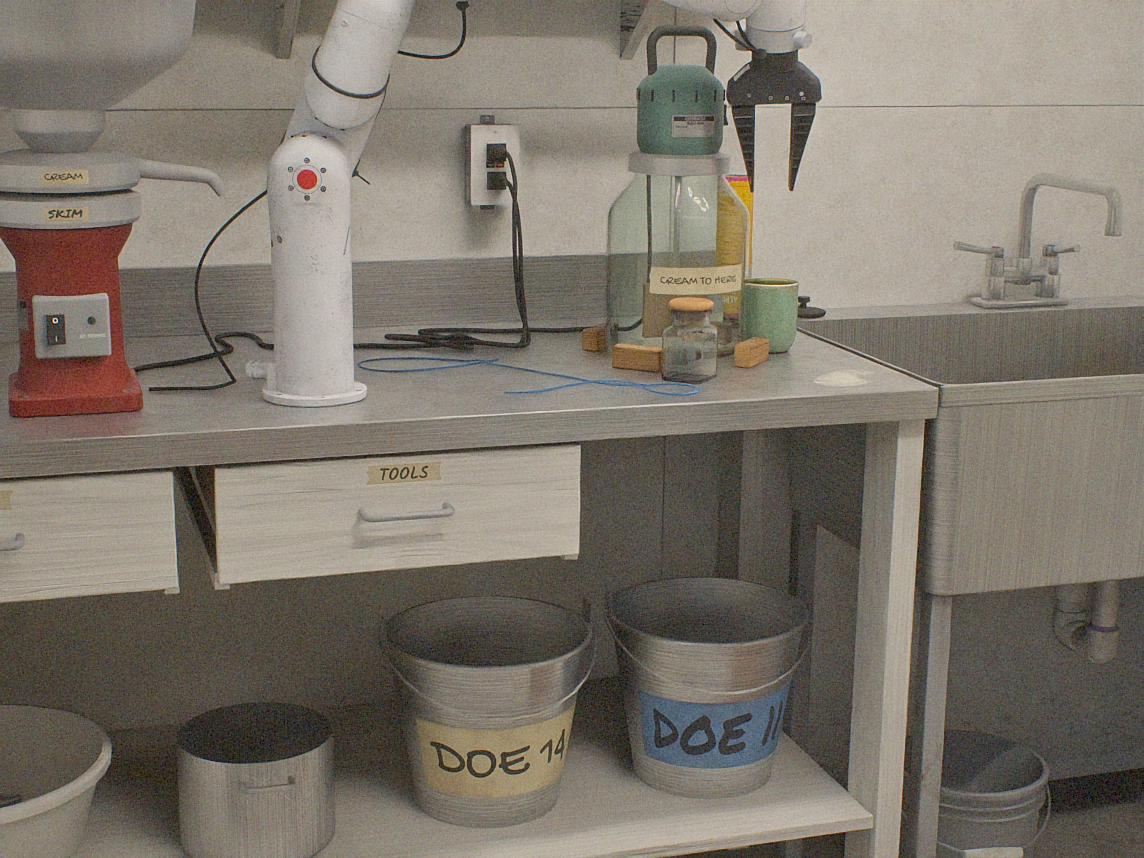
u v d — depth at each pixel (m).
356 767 2.482
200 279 2.478
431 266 2.576
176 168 2.035
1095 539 2.337
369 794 2.397
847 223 2.783
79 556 1.922
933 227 2.831
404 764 2.494
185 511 2.564
